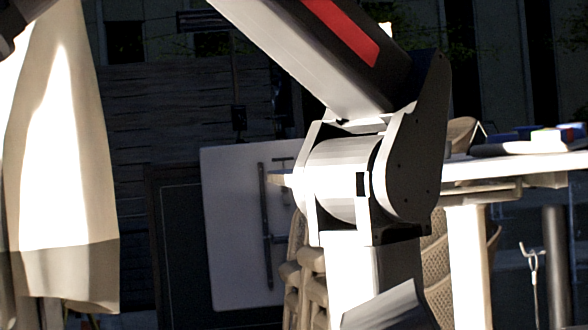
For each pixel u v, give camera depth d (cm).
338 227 86.3
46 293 183.8
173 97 972.4
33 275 182.3
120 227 896.5
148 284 897.3
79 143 185.6
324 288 393.2
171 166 636.6
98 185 188.9
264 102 983.9
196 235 637.4
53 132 184.2
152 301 898.3
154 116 970.2
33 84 183.5
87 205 185.3
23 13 63.2
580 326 39.1
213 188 582.1
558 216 367.5
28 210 181.8
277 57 82.4
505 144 199.7
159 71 970.4
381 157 81.2
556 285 368.3
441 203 208.9
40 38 184.9
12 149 182.1
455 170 182.5
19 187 181.9
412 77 84.6
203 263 638.0
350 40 81.4
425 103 83.6
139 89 968.1
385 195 80.7
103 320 655.5
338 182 83.1
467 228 210.5
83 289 185.0
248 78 981.5
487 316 211.7
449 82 85.4
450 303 380.0
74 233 184.1
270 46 81.4
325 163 84.4
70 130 185.0
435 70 84.4
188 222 636.8
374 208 81.8
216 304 583.0
